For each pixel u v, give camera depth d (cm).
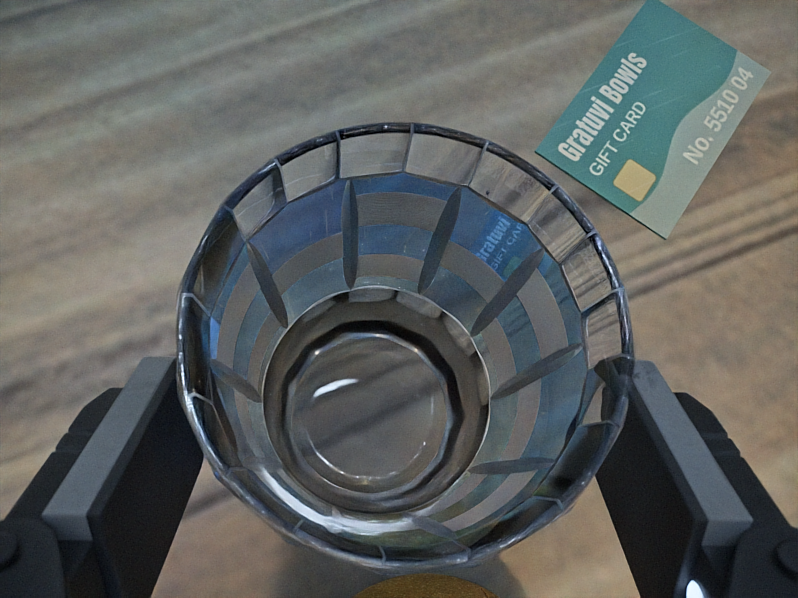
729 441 9.5
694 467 8.4
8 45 22.7
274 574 18.8
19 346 19.9
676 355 21.8
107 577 8.1
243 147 22.5
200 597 18.5
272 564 18.9
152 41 23.3
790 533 7.3
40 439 19.2
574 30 25.2
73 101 22.4
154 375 10.2
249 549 18.9
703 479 8.2
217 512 19.1
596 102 24.2
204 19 23.8
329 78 23.6
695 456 8.6
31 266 20.7
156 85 22.8
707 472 8.3
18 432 19.2
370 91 23.6
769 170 24.2
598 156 23.6
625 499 9.9
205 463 19.5
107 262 20.9
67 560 7.6
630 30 25.3
